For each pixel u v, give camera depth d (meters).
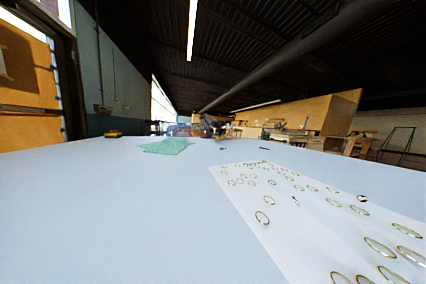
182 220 0.131
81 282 0.077
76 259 0.089
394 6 1.552
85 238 0.104
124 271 0.084
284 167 0.339
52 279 0.077
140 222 0.125
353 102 2.830
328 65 2.997
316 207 0.166
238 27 1.757
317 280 0.085
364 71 3.167
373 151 4.271
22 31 0.712
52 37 0.859
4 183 0.176
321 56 2.663
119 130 1.746
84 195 0.161
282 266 0.092
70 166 0.251
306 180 0.258
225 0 1.600
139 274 0.083
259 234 0.119
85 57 1.080
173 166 0.291
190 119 15.910
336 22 1.276
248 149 0.591
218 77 4.242
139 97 2.422
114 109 1.584
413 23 1.774
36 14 0.726
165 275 0.083
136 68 2.182
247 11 1.750
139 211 0.140
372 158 2.900
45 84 0.846
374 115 5.101
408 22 1.755
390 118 4.701
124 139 0.635
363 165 0.429
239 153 0.486
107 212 0.135
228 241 0.111
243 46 2.514
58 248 0.095
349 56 2.622
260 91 5.478
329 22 1.313
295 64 3.059
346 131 3.046
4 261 0.085
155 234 0.113
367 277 0.089
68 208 0.137
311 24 1.446
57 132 0.950
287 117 4.806
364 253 0.106
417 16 1.678
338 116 2.686
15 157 0.280
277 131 1.413
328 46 2.347
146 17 1.995
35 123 0.805
